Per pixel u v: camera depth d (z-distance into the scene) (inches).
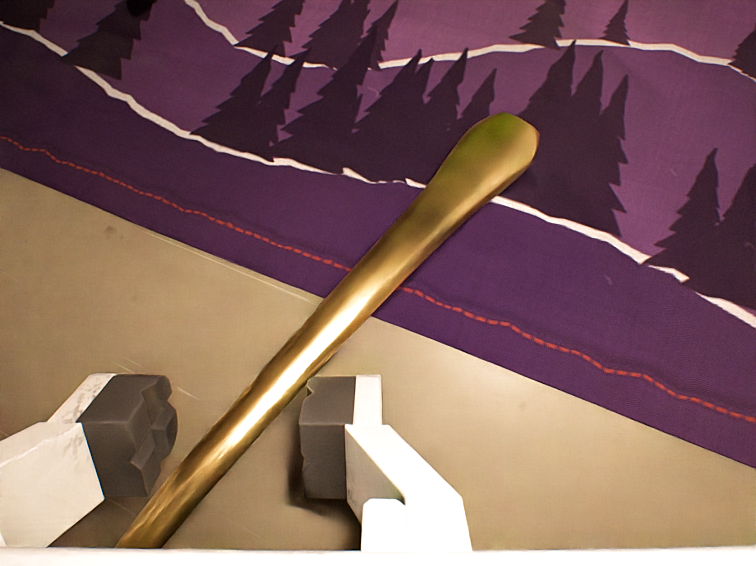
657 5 5.80
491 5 6.09
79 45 6.70
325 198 5.38
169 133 5.95
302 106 5.86
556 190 5.10
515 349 4.57
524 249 4.91
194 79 6.22
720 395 4.23
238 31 6.43
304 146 5.65
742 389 4.23
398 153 5.48
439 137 5.49
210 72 6.23
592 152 5.21
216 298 5.14
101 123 6.14
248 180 5.58
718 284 4.57
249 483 4.45
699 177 4.97
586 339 4.53
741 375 4.27
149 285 5.29
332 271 5.06
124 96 6.26
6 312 5.38
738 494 3.98
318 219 5.30
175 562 2.03
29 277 5.50
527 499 4.15
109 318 5.20
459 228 5.07
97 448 3.41
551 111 5.44
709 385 4.27
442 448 4.37
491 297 4.78
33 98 6.44
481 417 4.43
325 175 5.48
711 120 5.18
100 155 5.96
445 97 5.67
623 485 4.11
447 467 4.31
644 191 4.98
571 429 4.31
